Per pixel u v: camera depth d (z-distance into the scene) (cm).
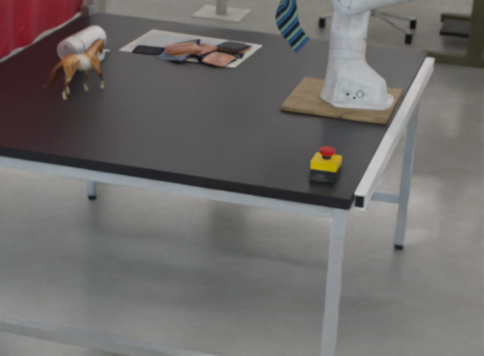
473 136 574.4
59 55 382.2
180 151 327.7
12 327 346.5
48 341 380.1
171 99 367.7
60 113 351.2
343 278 430.1
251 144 335.3
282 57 414.7
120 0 781.4
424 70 409.6
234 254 443.8
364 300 415.4
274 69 401.4
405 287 426.0
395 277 432.8
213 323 395.5
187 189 315.3
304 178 314.1
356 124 354.8
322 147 313.4
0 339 379.9
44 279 418.5
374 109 364.3
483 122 593.8
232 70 398.1
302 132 346.3
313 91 377.7
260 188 308.3
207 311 402.8
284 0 351.3
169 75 389.8
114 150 326.0
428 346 388.5
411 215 484.6
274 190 307.4
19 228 455.7
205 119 352.5
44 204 477.2
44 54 404.3
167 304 406.0
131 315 397.9
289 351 381.3
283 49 423.9
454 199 502.0
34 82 376.4
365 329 396.7
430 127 583.3
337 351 382.8
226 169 317.3
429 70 413.3
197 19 747.4
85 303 404.0
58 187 493.6
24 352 373.3
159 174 314.9
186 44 411.2
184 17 750.3
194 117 353.7
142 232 457.5
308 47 427.7
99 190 492.8
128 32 434.3
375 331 395.8
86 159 319.3
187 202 485.8
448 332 397.7
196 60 406.5
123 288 415.1
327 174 311.3
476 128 585.2
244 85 384.0
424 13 788.4
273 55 416.4
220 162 321.7
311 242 456.5
